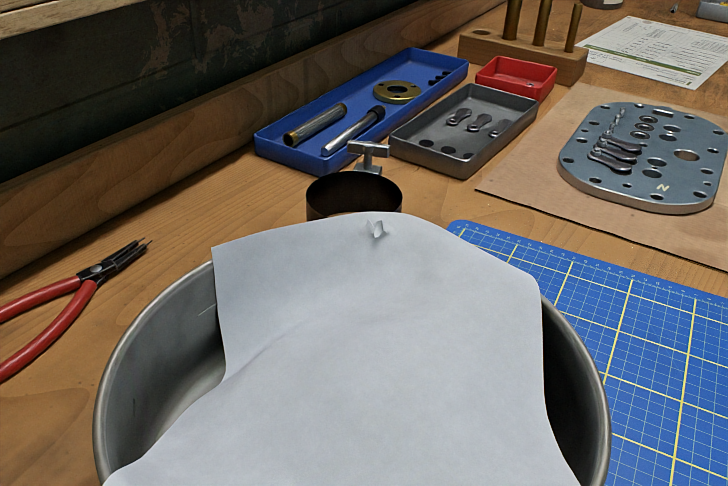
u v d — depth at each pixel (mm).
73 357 438
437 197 628
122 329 462
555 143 727
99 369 430
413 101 762
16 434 385
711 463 382
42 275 508
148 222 575
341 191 585
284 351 354
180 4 592
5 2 370
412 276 399
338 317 385
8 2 372
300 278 416
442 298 372
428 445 290
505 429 305
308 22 767
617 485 367
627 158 661
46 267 517
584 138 713
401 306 375
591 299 503
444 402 305
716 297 511
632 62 969
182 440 321
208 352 412
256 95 689
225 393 342
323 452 295
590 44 1033
